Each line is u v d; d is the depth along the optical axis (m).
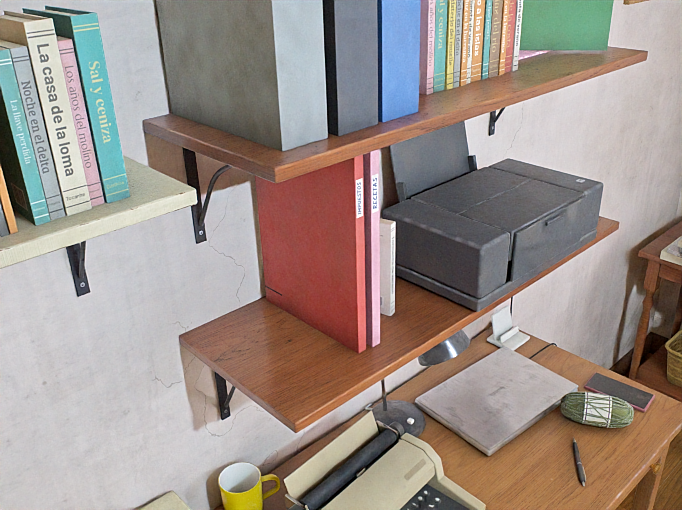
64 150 0.687
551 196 1.306
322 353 1.091
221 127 0.910
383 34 0.872
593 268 2.302
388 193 1.422
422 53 1.037
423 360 1.336
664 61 2.175
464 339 1.332
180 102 0.971
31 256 0.666
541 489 1.345
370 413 1.380
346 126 0.876
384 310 1.187
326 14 0.813
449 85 1.086
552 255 1.287
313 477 1.266
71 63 0.669
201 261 1.140
